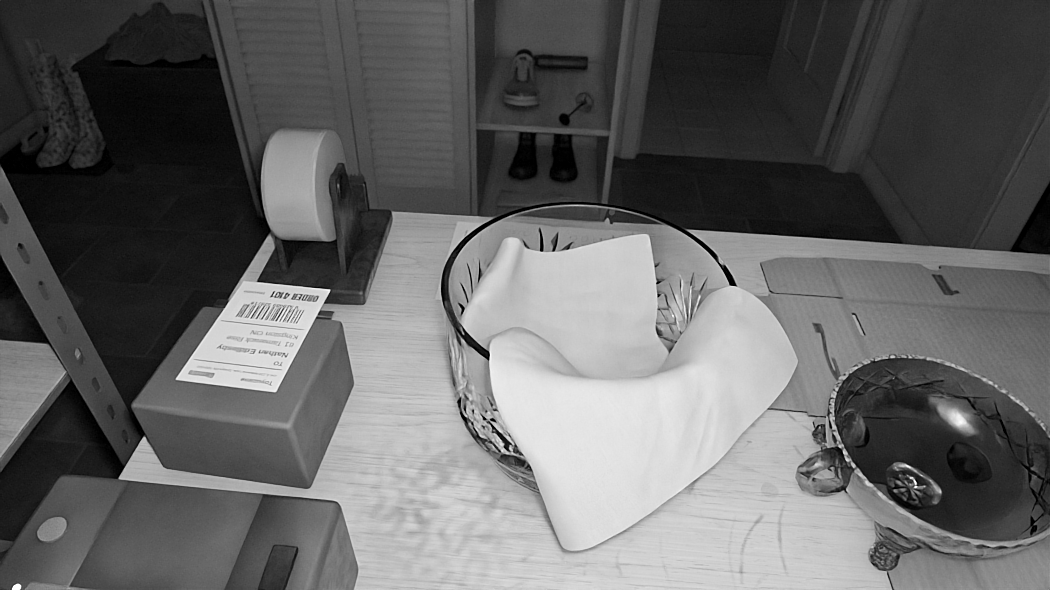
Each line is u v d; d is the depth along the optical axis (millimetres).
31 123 2809
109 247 2220
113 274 2108
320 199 585
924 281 696
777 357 421
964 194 2011
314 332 510
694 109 3173
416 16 1896
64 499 376
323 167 589
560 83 2355
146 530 367
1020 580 439
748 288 684
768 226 2410
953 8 2107
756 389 402
